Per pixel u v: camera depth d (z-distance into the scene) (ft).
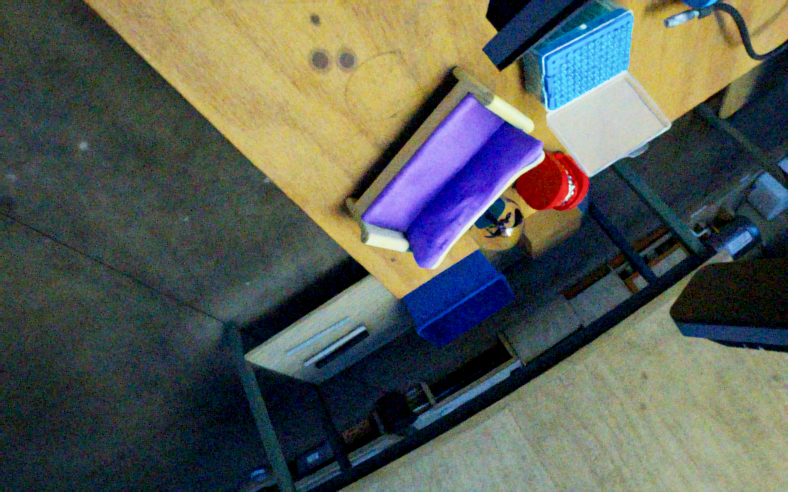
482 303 7.118
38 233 4.064
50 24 2.878
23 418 6.102
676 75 2.133
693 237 4.938
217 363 7.355
